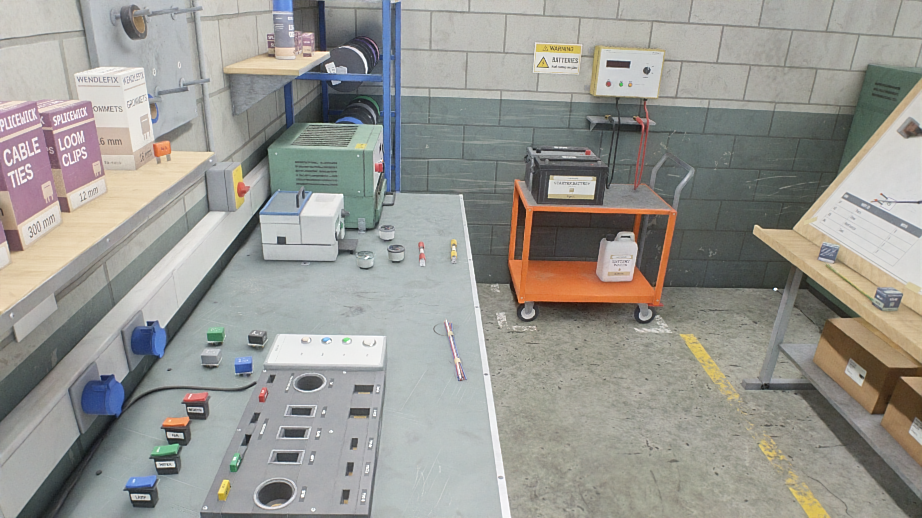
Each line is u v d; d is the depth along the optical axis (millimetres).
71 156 765
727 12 3233
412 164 3513
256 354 1384
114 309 1146
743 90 3406
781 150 3557
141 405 1197
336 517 914
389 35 2334
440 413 1217
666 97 3408
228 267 1806
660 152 3537
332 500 936
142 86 974
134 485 941
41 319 926
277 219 1803
